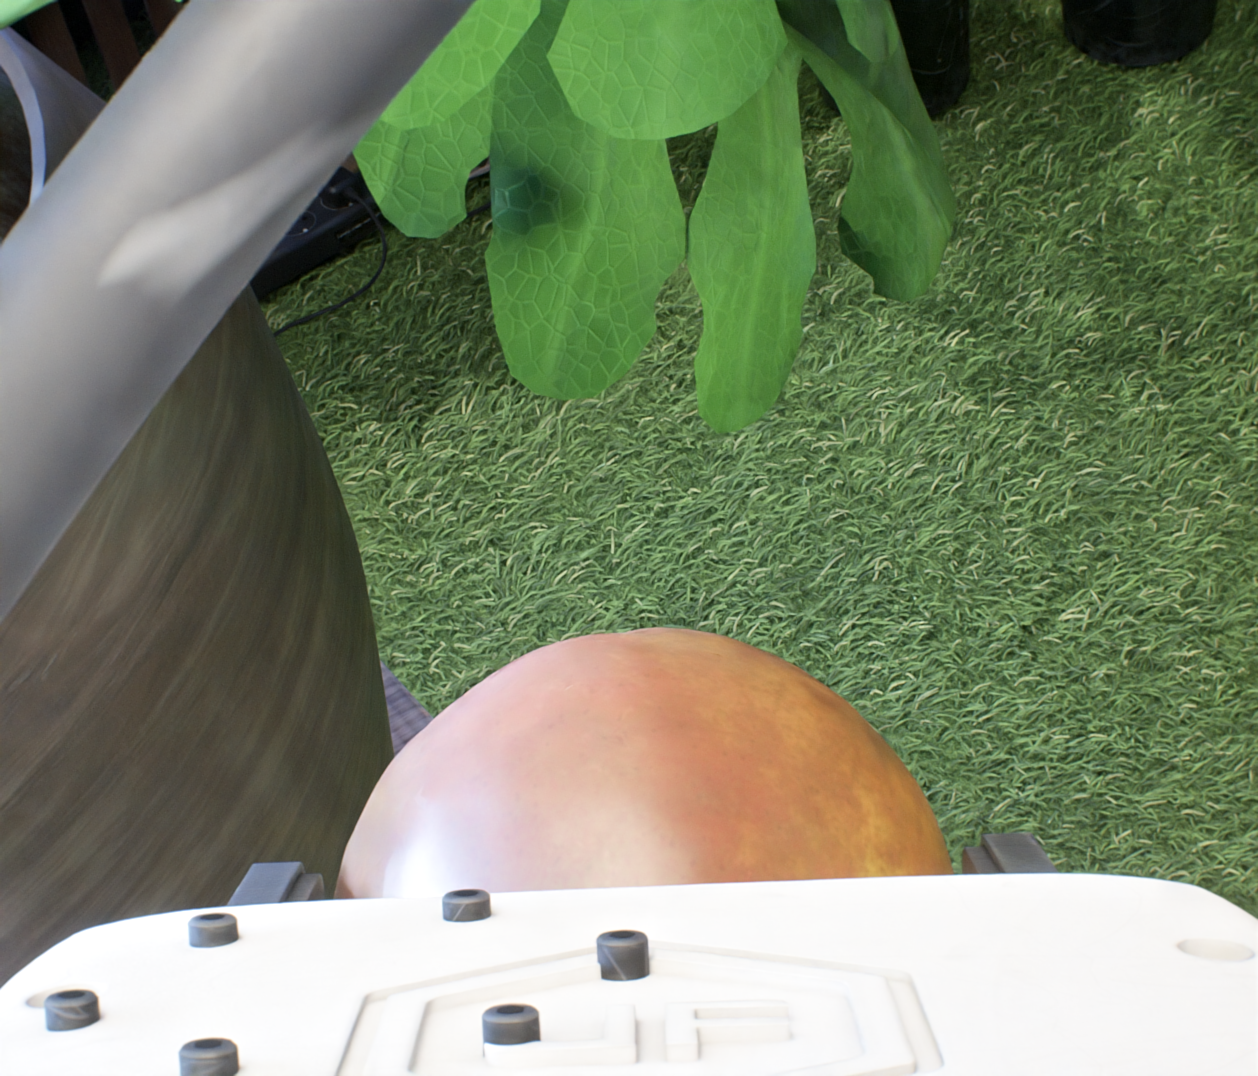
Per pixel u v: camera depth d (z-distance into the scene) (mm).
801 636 2045
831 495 2142
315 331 2429
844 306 2326
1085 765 1892
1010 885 204
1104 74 2498
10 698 435
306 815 512
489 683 272
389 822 266
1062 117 2470
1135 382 2178
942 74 2454
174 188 77
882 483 2154
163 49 79
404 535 2201
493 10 380
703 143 2540
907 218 533
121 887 461
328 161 80
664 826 253
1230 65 2479
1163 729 1902
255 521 494
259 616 493
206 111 78
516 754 260
